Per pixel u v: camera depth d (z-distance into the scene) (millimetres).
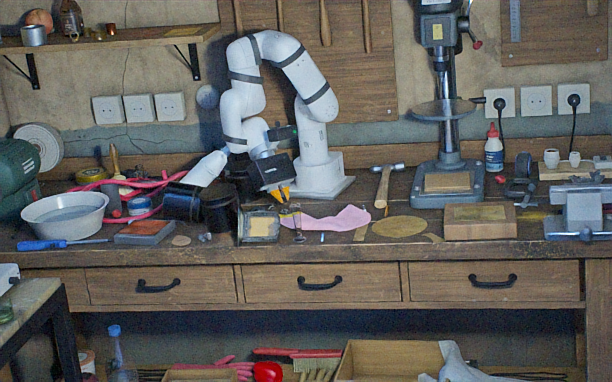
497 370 2968
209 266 2543
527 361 3076
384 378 2974
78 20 2881
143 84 3003
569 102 2720
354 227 2489
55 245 2582
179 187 2594
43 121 3110
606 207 2442
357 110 2884
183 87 2982
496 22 2741
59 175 3137
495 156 2763
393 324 3121
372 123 2908
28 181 2878
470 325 3072
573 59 2718
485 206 2427
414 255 2374
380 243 2382
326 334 3180
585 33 2689
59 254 2561
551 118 2803
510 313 3032
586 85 2720
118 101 3003
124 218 2706
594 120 2782
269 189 2623
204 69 2950
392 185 2765
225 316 3228
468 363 3118
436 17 2474
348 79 2857
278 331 3210
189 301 2589
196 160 3029
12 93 3097
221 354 3281
